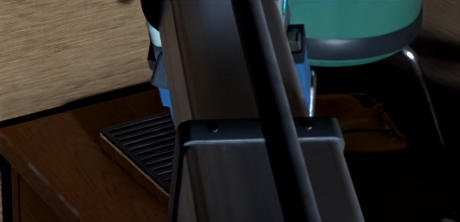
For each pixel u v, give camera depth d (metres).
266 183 0.554
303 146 0.570
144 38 1.372
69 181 1.196
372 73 1.403
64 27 1.315
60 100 1.351
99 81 1.366
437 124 1.205
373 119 1.285
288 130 0.529
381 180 1.189
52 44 1.316
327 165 0.562
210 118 0.595
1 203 1.369
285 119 0.534
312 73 1.140
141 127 1.250
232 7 0.600
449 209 1.141
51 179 1.200
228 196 0.548
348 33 1.114
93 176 1.204
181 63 0.631
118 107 1.337
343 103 1.279
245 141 0.572
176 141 0.585
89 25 1.330
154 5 0.720
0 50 1.288
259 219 0.538
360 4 1.102
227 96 0.606
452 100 1.295
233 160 0.564
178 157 0.580
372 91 1.361
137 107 1.336
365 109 1.312
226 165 0.562
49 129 1.294
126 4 1.342
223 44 0.635
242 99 0.605
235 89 0.610
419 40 1.320
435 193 1.167
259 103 0.546
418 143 1.254
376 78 1.398
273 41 0.636
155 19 0.730
